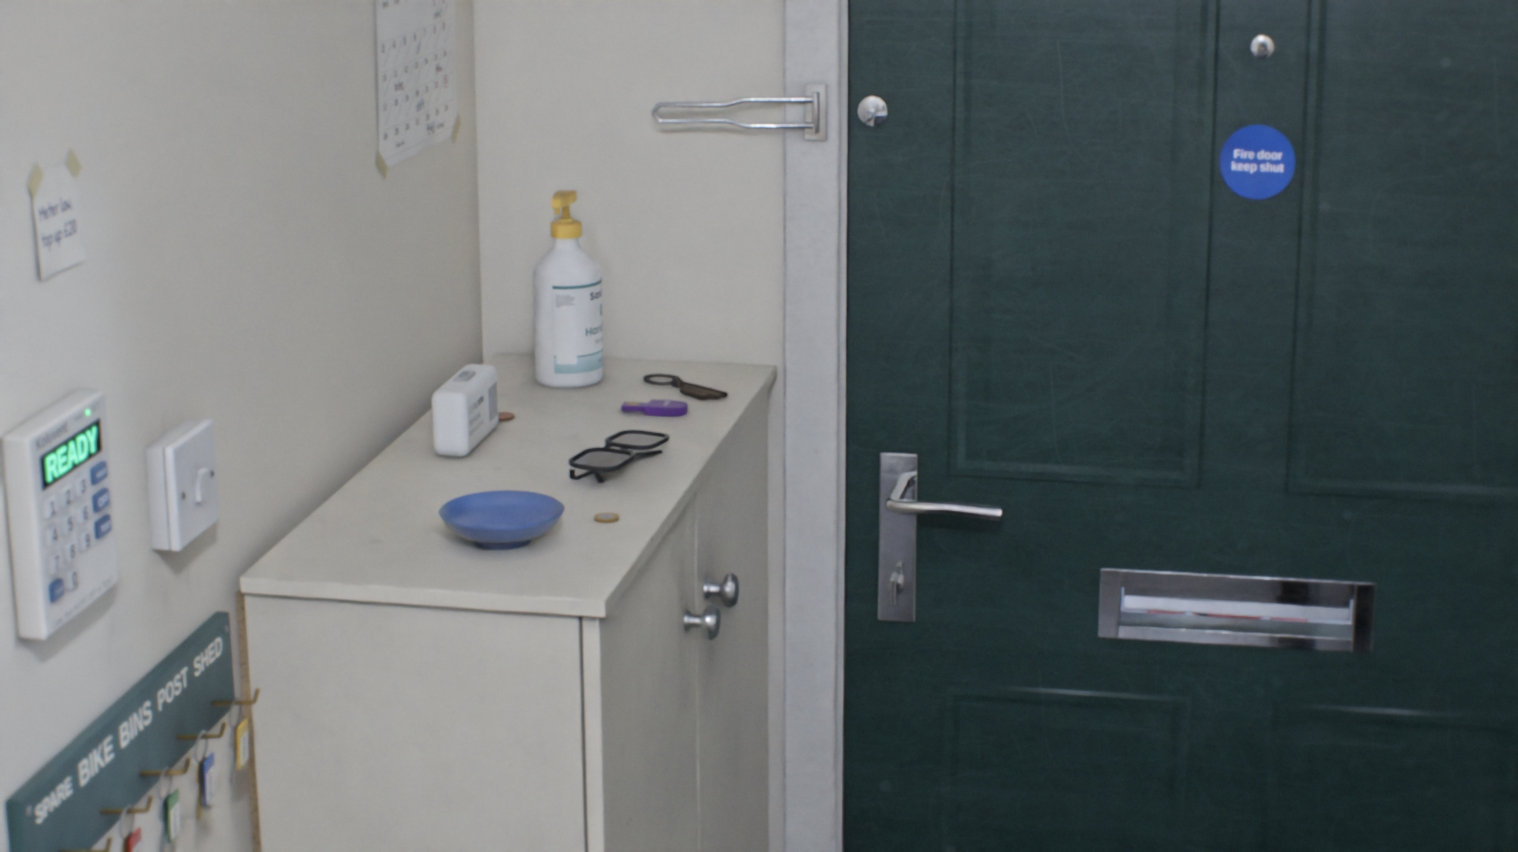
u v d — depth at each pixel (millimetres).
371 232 2584
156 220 2071
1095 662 2946
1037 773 2991
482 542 2295
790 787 3039
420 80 2702
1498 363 2770
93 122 1946
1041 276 2838
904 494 2923
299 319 2399
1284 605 2937
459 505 2349
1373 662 2886
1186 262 2807
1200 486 2869
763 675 2970
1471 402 2786
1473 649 2861
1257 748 2938
